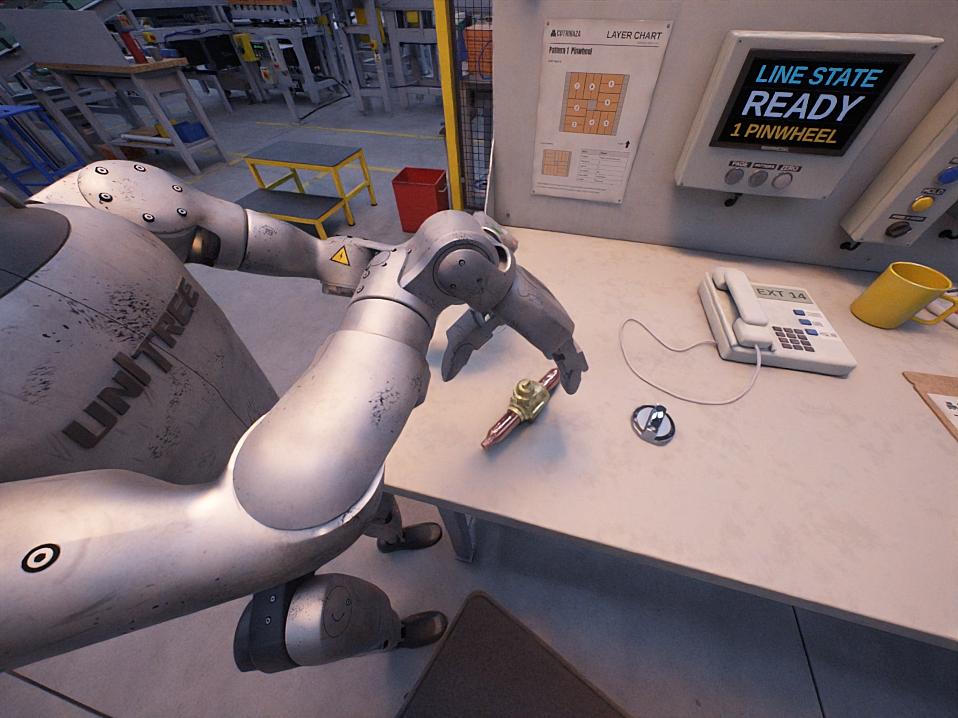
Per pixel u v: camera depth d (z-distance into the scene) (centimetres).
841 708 82.9
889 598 34.0
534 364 54.9
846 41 46.3
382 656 89.1
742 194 65.8
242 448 14.7
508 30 58.9
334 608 42.7
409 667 87.6
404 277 22.2
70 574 11.1
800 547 37.1
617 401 50.0
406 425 47.2
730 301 60.7
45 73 281.9
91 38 242.4
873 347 57.7
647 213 75.5
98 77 269.7
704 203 71.1
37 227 19.5
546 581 100.4
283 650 38.5
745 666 87.9
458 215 23.5
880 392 51.3
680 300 66.2
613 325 61.2
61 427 16.9
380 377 17.6
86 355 18.4
